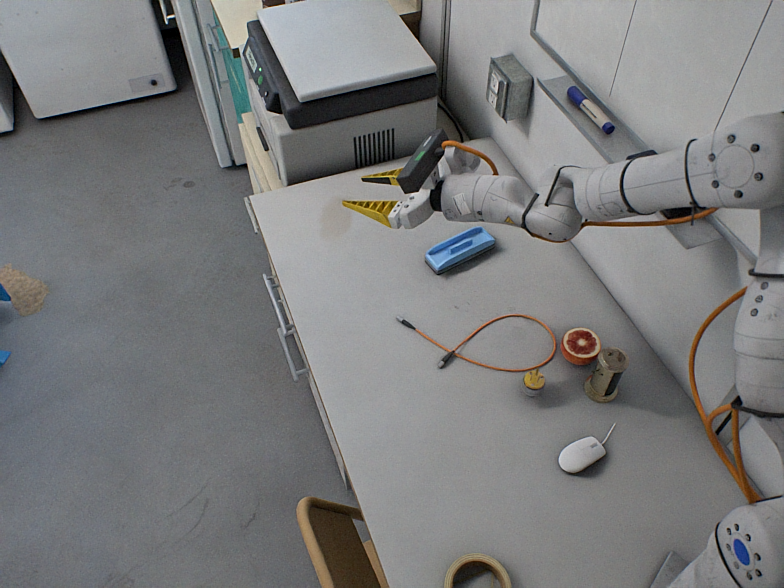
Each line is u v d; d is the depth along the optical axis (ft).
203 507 6.288
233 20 6.074
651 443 3.772
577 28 3.880
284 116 4.973
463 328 4.287
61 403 7.005
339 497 6.337
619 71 3.630
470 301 4.426
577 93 3.862
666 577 3.280
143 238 8.502
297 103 4.812
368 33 5.237
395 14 5.416
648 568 3.345
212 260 8.254
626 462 3.701
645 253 3.965
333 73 4.895
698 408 2.871
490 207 3.178
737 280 3.305
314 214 4.956
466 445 3.774
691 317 3.728
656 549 3.403
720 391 3.674
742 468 2.513
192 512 6.258
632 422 3.855
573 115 3.835
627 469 3.675
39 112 9.800
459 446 3.771
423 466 3.698
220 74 8.118
